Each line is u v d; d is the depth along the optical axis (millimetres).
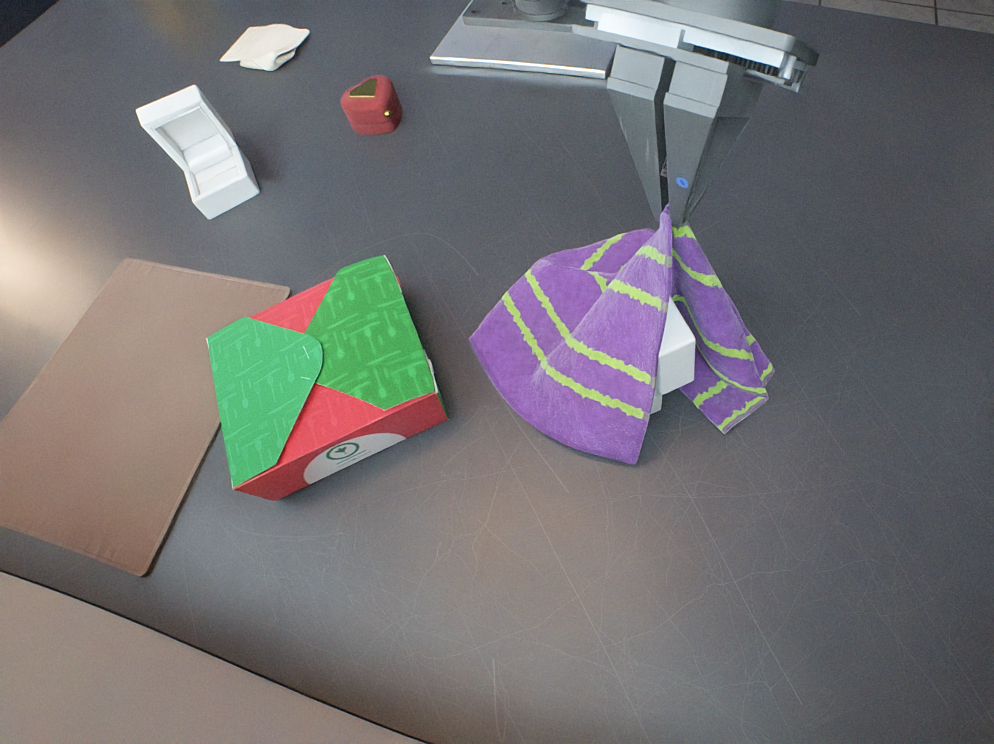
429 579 375
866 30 600
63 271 508
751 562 370
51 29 686
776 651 347
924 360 423
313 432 366
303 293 413
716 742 327
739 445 403
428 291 468
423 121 560
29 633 272
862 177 502
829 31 600
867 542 371
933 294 447
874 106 544
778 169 508
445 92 578
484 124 551
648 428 411
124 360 456
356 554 383
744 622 355
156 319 473
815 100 549
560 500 393
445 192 514
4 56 663
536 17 589
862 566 365
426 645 358
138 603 373
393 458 410
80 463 418
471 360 440
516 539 383
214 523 396
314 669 353
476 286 468
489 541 384
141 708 223
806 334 436
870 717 327
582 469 401
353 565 380
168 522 394
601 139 533
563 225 489
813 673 340
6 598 323
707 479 394
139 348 461
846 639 347
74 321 482
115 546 388
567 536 383
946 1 1928
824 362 426
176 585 378
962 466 388
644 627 357
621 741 330
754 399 410
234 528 394
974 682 330
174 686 266
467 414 422
